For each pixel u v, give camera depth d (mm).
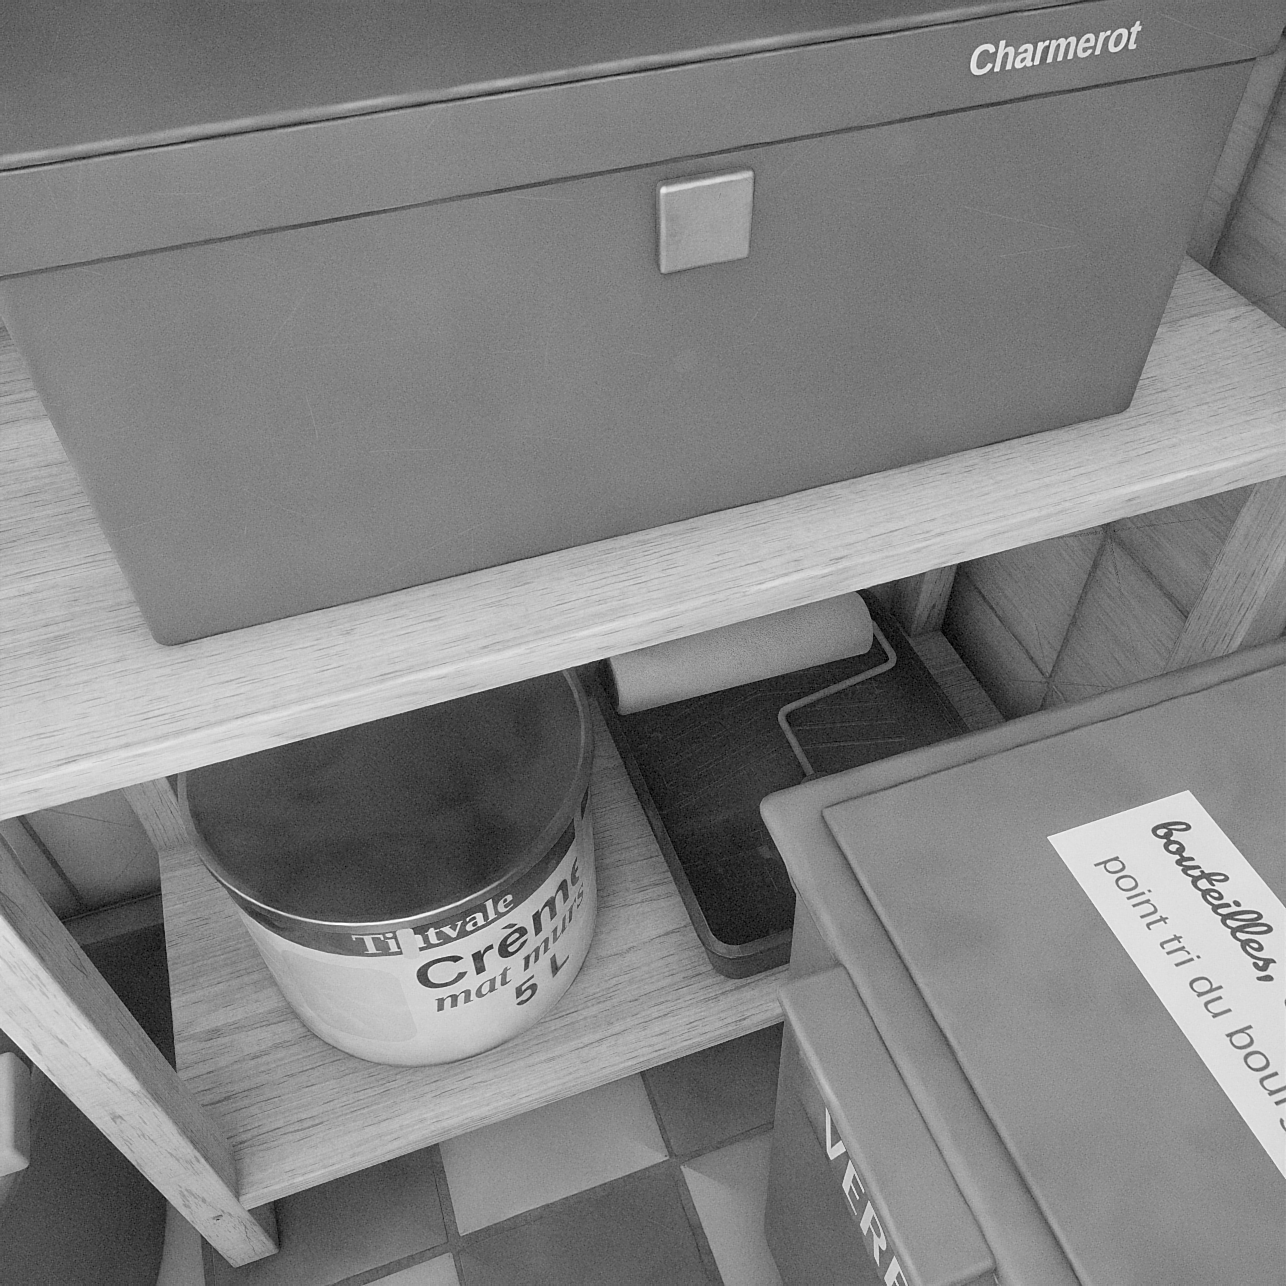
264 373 360
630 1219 759
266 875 605
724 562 452
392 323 363
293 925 603
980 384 469
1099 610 784
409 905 592
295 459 386
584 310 383
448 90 318
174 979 769
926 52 357
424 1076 723
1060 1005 372
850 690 877
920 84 364
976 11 353
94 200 307
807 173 375
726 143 356
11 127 303
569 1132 797
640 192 360
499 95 323
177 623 418
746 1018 746
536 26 346
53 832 841
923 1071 363
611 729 824
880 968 386
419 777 646
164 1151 599
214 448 373
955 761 443
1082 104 391
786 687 876
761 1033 843
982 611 933
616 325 391
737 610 449
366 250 343
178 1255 749
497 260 360
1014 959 382
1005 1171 342
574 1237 752
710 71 338
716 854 819
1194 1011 369
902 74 359
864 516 470
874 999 380
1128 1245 324
